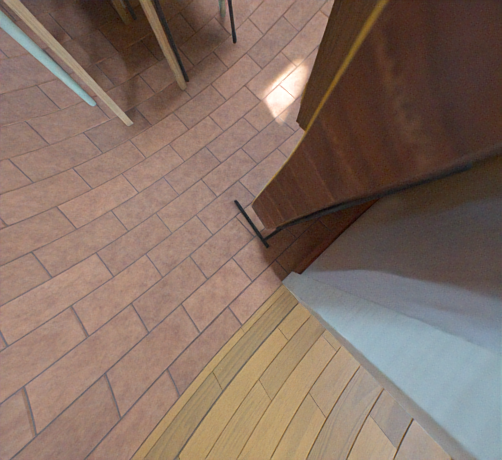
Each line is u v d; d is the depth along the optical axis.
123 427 0.445
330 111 0.101
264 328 0.479
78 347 0.492
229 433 0.430
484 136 0.068
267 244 0.531
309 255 0.512
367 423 0.429
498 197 0.212
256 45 0.791
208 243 0.556
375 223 0.362
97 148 0.675
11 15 0.813
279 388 0.444
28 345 0.502
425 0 0.066
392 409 0.435
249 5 0.839
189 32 0.817
